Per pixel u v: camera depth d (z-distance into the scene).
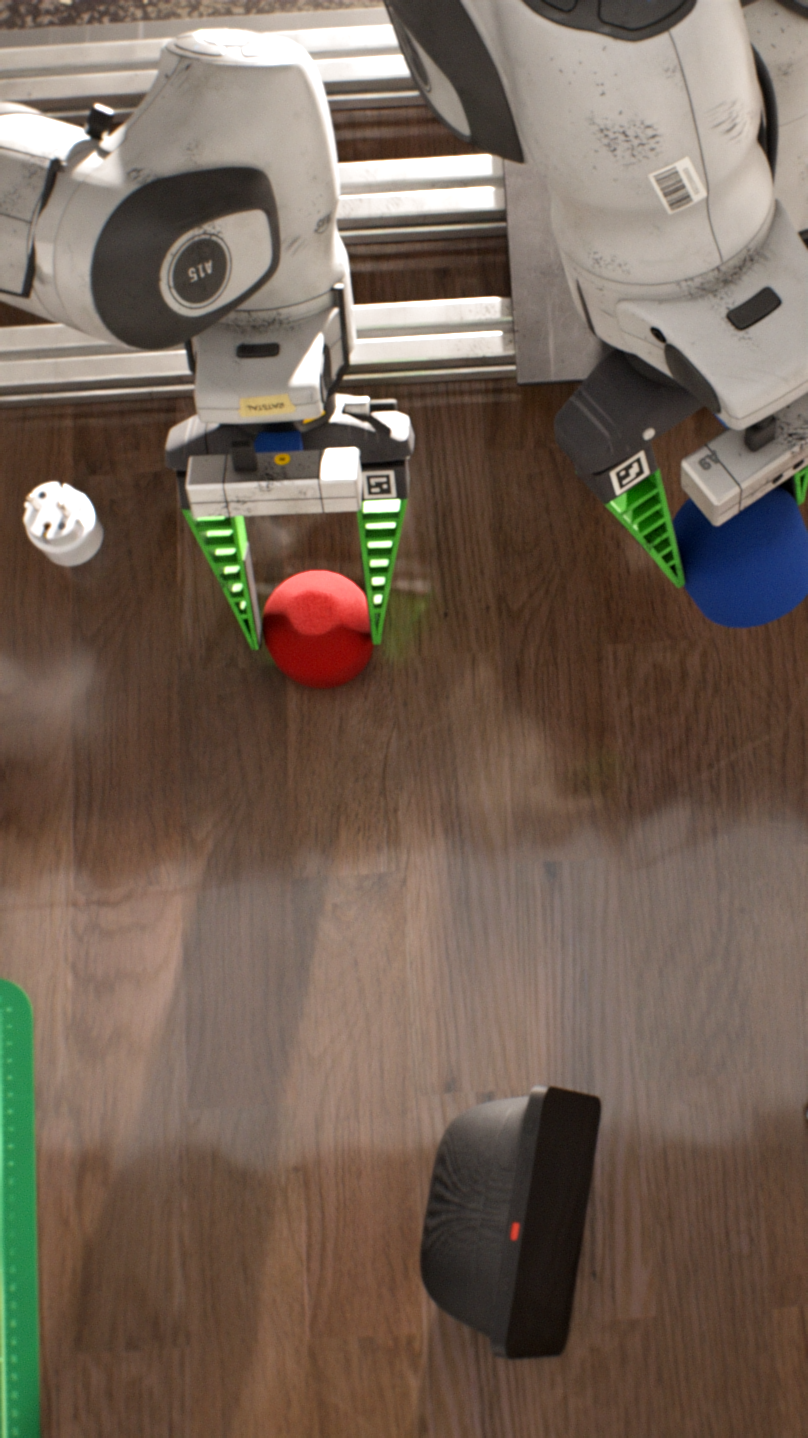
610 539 1.231
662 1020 1.146
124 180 0.892
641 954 1.157
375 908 1.163
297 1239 1.108
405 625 1.213
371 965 1.153
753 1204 1.116
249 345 0.986
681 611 1.218
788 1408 1.084
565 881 1.169
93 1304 1.096
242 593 1.141
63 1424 1.077
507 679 1.204
